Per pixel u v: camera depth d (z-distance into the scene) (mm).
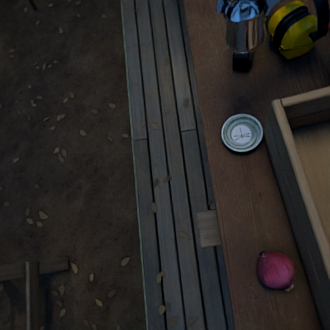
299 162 485
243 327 600
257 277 618
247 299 611
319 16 558
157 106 1657
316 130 636
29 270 1295
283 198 624
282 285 549
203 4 831
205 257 1384
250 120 694
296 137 642
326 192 599
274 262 556
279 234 629
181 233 1437
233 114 724
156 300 1387
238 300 615
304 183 475
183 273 1389
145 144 1613
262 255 574
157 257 1438
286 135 502
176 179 1518
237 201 668
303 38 639
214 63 774
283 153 531
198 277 1372
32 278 1303
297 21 631
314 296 559
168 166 1550
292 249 615
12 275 1243
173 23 1779
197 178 1493
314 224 456
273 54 740
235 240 647
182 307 1354
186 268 1392
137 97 1705
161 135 1604
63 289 1507
